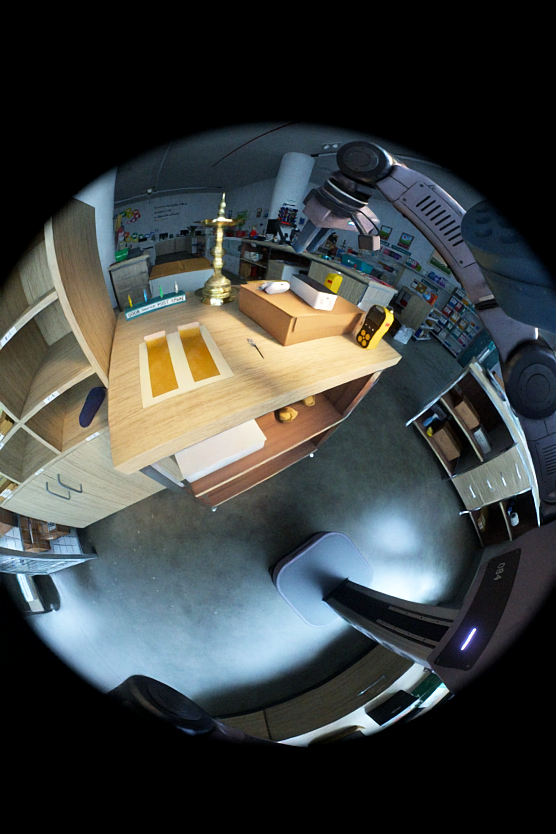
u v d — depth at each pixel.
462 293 2.563
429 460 1.486
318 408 0.835
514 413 0.784
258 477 0.998
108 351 0.301
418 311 2.678
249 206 4.179
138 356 0.294
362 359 0.419
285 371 0.335
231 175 1.934
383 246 3.752
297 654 0.572
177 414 0.250
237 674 0.427
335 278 0.473
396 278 4.124
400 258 3.561
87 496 0.483
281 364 0.343
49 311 0.162
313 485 1.167
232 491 0.932
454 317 3.243
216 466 0.568
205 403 0.268
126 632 0.399
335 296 0.329
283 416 0.723
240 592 0.766
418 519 1.156
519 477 0.595
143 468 0.256
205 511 0.962
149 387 0.260
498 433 0.985
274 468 1.042
